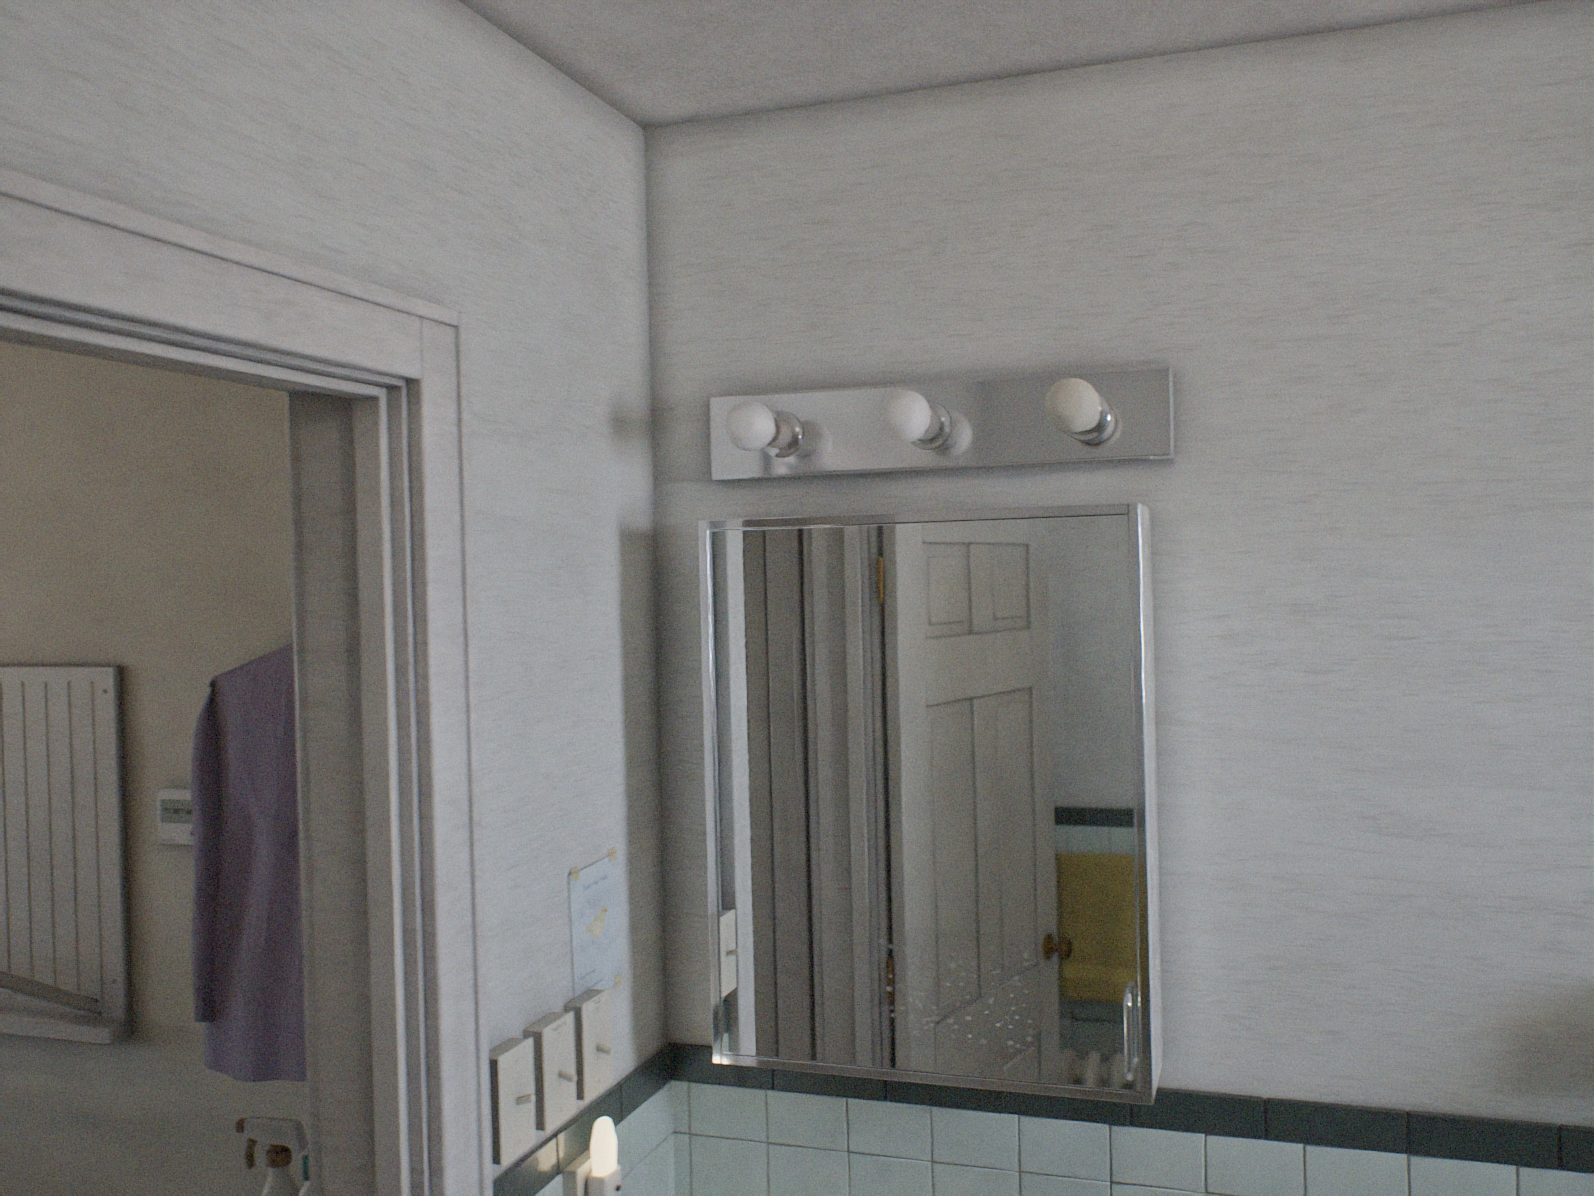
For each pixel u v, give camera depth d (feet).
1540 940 5.070
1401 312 5.179
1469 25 5.086
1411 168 5.158
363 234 4.240
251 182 3.777
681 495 6.139
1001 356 5.667
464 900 4.570
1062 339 5.586
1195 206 5.410
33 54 3.117
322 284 3.924
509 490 5.019
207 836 6.672
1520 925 5.090
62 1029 7.167
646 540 6.103
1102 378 5.435
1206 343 5.407
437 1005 4.437
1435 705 5.168
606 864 5.667
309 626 4.548
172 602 7.062
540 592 5.215
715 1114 6.124
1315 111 5.262
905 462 5.699
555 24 4.986
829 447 5.803
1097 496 5.554
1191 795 5.459
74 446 7.249
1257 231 5.338
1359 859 5.264
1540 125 5.018
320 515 4.525
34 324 3.173
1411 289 5.166
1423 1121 5.183
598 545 5.670
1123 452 5.415
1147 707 5.180
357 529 4.480
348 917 4.521
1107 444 5.434
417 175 4.515
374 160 4.300
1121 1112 5.542
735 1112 6.093
